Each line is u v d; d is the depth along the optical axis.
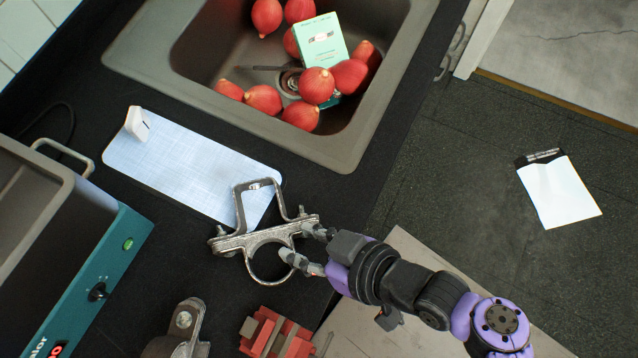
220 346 0.567
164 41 0.749
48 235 0.421
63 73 0.729
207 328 0.575
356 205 0.637
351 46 0.939
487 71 1.795
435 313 0.372
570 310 1.442
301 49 0.820
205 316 0.581
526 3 1.930
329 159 0.661
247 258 0.577
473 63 1.674
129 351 0.566
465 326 0.362
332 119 0.872
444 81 1.782
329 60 0.830
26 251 0.403
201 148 0.671
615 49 1.833
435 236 1.541
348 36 0.944
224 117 0.690
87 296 0.532
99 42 0.753
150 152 0.669
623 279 1.478
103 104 0.706
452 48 0.973
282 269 0.603
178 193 0.643
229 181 0.650
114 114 0.699
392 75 0.717
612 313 1.438
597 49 1.834
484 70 1.796
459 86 1.772
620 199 1.585
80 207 0.448
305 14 0.891
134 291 0.594
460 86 1.772
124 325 0.578
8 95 0.654
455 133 1.692
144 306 0.587
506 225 1.553
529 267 1.497
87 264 0.505
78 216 0.451
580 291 1.465
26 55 0.660
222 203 0.637
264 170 0.656
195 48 0.811
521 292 1.466
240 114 0.693
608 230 1.542
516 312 0.354
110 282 0.569
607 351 1.394
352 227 0.625
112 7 0.768
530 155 1.654
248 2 0.917
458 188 1.607
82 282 0.509
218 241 0.584
